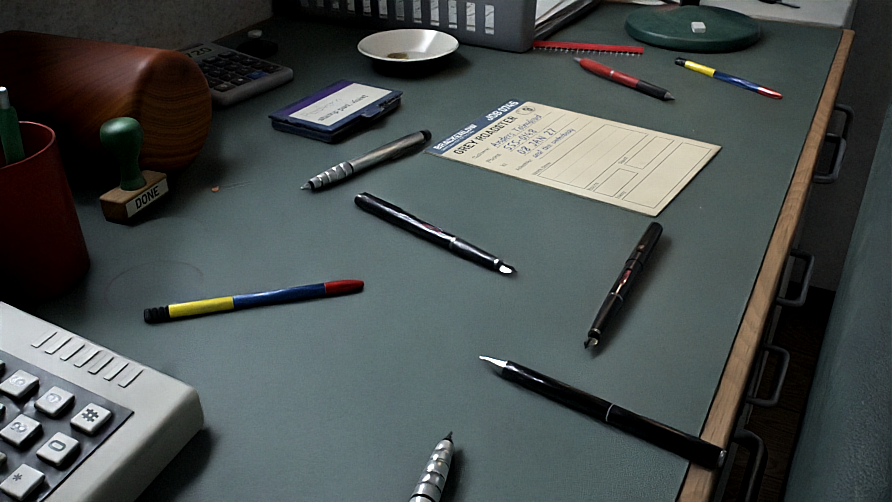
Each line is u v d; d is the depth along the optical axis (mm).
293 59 921
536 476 389
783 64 891
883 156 397
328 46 960
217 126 758
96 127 621
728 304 507
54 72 633
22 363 400
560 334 483
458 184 651
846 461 215
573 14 1029
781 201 621
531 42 936
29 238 493
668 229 587
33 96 638
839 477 211
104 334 488
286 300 513
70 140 642
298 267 549
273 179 662
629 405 431
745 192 635
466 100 806
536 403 433
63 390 386
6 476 347
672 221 597
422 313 503
